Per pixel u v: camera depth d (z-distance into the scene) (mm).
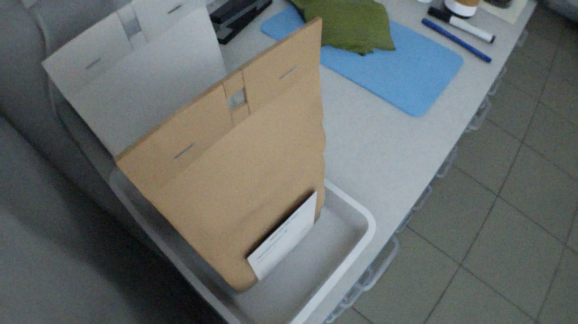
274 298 307
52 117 474
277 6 582
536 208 1291
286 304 304
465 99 448
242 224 214
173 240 339
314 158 234
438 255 1207
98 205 672
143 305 338
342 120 430
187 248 336
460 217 1289
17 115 417
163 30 212
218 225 191
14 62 372
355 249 301
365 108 440
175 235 344
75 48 166
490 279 1140
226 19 500
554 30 2060
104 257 356
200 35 238
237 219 203
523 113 1594
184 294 694
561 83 1734
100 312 215
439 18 553
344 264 294
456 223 1276
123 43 192
